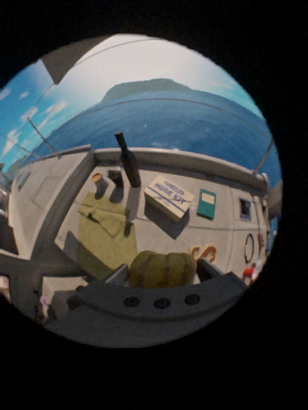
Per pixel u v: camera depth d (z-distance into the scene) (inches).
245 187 11.44
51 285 13.59
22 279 8.46
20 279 7.83
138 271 3.11
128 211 19.31
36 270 14.19
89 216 20.62
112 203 21.44
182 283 2.04
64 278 20.97
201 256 10.09
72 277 24.26
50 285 13.33
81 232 19.61
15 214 28.61
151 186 16.78
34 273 13.18
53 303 9.13
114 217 19.13
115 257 14.98
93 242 17.66
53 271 19.83
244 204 9.87
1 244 7.82
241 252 6.03
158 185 16.46
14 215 26.89
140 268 3.19
